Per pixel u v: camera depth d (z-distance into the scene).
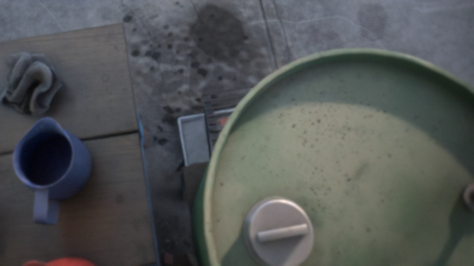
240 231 0.522
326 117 0.567
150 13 1.741
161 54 1.680
